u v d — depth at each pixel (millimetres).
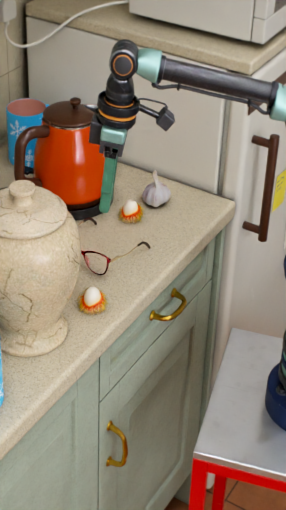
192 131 1949
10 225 1390
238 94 1368
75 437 1671
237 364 1787
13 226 1390
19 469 1517
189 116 1936
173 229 1853
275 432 1636
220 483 2086
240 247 2056
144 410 1936
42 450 1568
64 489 1696
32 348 1513
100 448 1784
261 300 2328
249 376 1759
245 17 1832
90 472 1775
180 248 1795
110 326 1588
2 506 1496
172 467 2229
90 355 1539
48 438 1578
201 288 2020
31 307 1437
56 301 1455
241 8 1828
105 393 1726
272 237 2250
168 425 2099
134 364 1813
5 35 1972
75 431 1663
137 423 1923
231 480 2546
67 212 1448
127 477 1965
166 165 2029
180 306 1831
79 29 2008
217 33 1883
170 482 2233
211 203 1942
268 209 1967
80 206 1867
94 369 1651
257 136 1909
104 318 1605
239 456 1586
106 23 1960
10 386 1454
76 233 1456
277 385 1669
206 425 1646
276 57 1916
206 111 1906
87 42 2003
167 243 1809
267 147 1900
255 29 1832
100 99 1395
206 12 1875
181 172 2014
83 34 1999
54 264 1409
